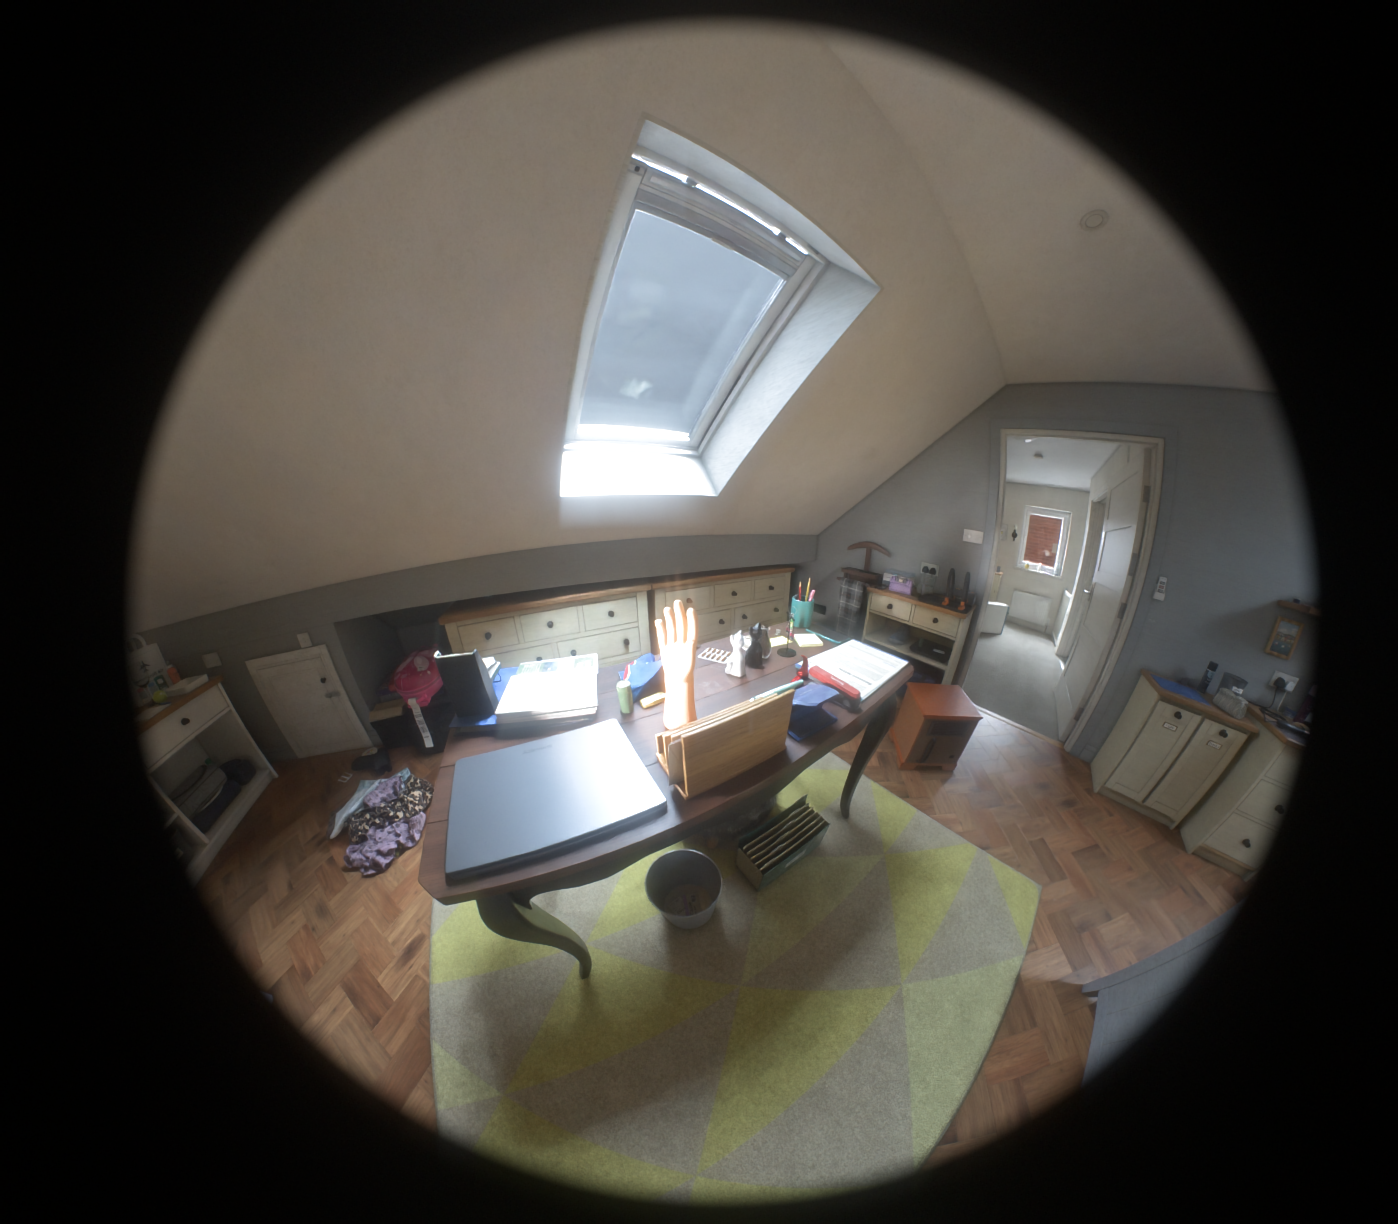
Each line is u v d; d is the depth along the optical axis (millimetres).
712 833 881
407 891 429
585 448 1306
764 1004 370
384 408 404
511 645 1480
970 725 1074
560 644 1660
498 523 1124
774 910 668
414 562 1013
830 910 642
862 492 2101
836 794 1160
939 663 1574
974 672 2132
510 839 242
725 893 738
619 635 1877
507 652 1471
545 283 374
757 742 414
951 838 799
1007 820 780
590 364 913
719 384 1266
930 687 1340
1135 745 524
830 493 1986
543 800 312
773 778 419
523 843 242
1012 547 3298
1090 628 1169
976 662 2312
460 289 282
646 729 514
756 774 417
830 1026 286
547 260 323
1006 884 521
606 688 638
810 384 984
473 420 630
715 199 395
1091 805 626
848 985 389
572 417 1137
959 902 537
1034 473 2318
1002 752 1185
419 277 203
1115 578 869
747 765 420
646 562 1852
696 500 1607
